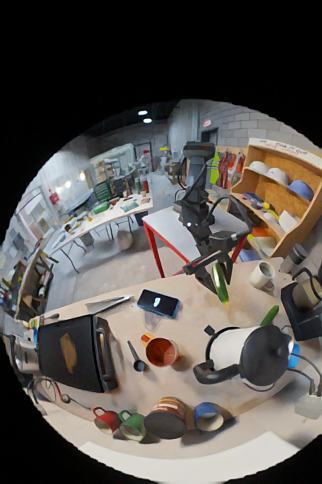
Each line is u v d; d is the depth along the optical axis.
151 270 1.582
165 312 0.403
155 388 0.298
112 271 1.573
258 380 0.142
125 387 0.287
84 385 0.209
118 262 1.647
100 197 2.189
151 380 0.311
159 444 0.139
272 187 0.807
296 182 0.383
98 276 1.535
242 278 0.485
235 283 0.473
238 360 0.173
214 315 0.415
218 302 0.436
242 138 0.549
